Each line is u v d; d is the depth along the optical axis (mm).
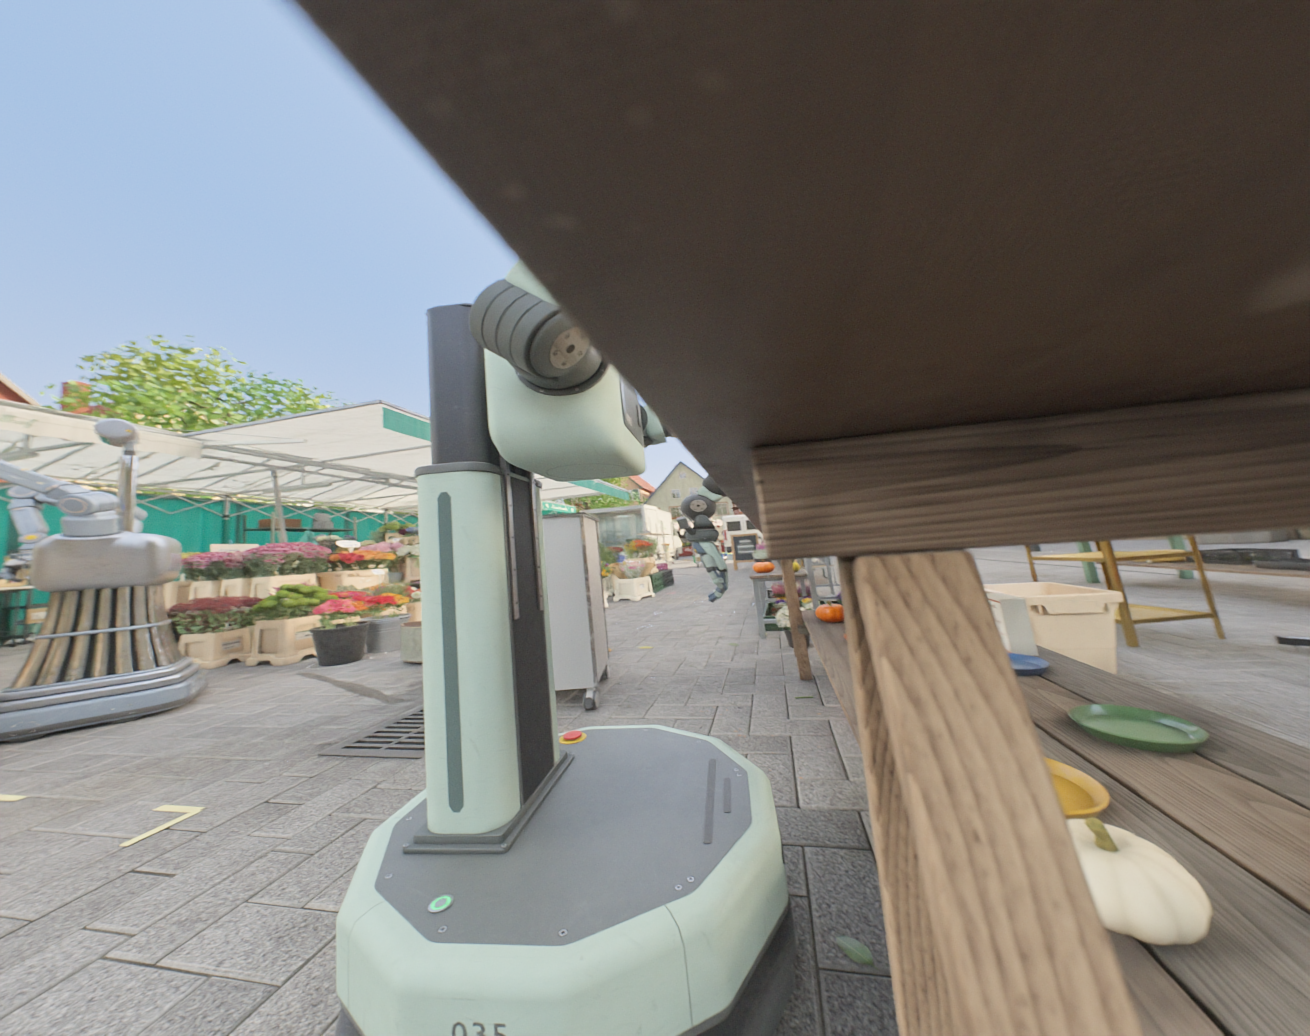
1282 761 538
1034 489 179
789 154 52
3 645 4490
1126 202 63
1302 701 1172
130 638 1773
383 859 500
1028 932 133
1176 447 171
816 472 198
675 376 116
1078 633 1466
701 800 574
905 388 138
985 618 169
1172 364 133
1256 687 1283
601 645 1714
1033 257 75
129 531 1900
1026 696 796
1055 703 757
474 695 536
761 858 475
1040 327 102
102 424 1851
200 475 6034
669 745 741
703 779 625
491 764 529
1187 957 308
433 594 559
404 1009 353
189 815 975
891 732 172
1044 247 72
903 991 264
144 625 1794
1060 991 127
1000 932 134
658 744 747
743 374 118
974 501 183
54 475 5104
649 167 52
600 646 1686
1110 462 175
